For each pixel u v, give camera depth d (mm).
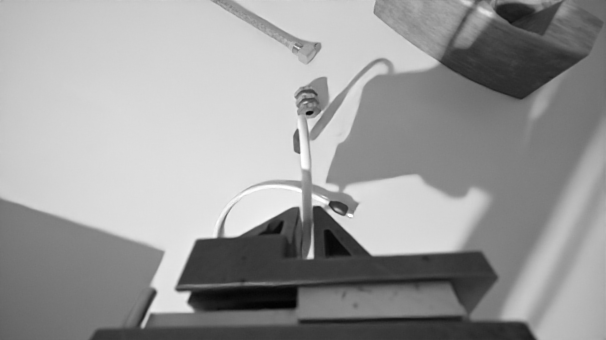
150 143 243
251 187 226
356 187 233
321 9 309
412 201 229
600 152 251
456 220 224
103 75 268
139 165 235
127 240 212
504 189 235
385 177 237
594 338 196
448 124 258
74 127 247
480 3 224
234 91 265
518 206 230
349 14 307
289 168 237
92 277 202
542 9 242
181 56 279
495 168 242
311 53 270
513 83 256
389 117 259
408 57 286
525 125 259
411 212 226
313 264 68
